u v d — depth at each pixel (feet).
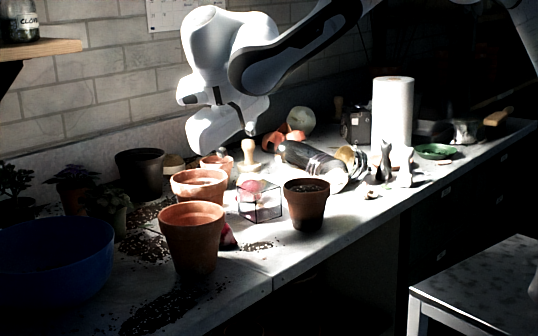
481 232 6.756
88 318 3.319
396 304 5.549
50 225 3.777
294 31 3.257
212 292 3.546
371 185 5.235
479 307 3.451
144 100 5.719
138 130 5.647
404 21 8.238
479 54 8.649
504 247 4.181
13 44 4.045
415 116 7.669
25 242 3.720
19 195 4.861
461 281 3.746
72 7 4.962
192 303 3.428
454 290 3.644
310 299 5.951
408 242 5.319
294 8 7.138
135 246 4.181
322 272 6.062
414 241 5.413
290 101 7.323
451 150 6.021
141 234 4.378
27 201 4.478
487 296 3.564
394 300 5.548
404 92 5.812
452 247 6.163
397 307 5.574
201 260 3.668
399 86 5.780
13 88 4.718
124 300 3.493
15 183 4.236
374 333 5.422
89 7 5.080
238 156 6.226
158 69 5.772
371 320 5.627
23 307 3.164
